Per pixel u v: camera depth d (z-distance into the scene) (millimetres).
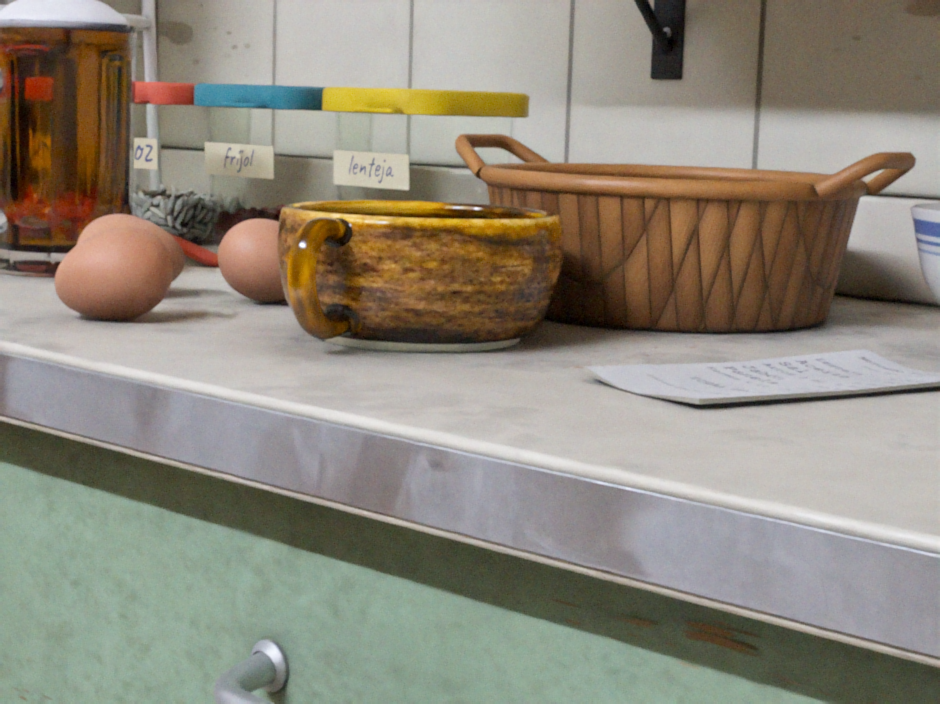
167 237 895
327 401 608
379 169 1030
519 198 843
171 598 712
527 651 581
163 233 895
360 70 1285
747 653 519
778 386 669
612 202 807
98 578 746
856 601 455
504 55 1188
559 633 570
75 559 757
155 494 714
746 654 521
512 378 672
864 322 890
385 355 722
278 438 607
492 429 566
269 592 669
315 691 656
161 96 1163
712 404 627
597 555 514
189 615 705
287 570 661
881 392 667
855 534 455
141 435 661
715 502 485
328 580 646
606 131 1135
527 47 1174
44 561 774
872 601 452
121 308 790
